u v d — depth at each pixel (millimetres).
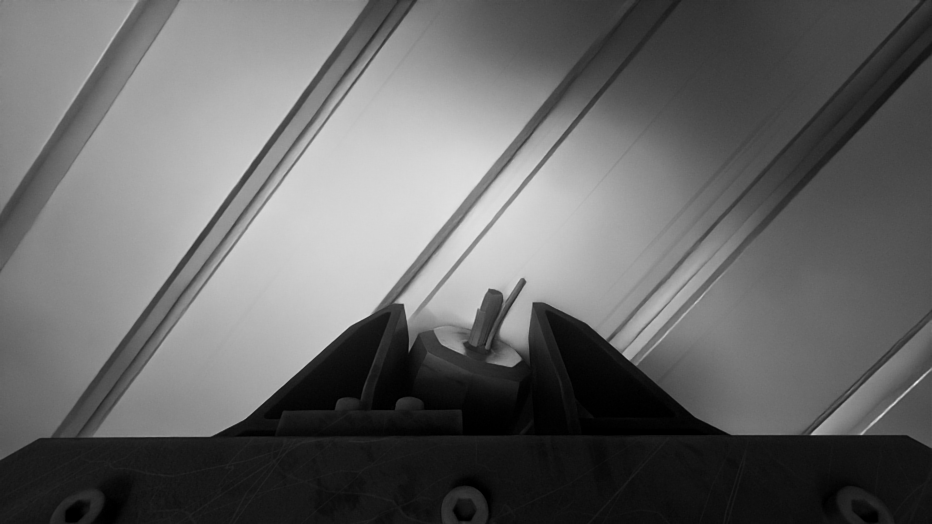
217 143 141
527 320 135
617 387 103
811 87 122
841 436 52
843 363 127
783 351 128
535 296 135
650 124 127
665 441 52
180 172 143
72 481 50
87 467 51
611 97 128
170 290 151
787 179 133
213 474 51
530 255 134
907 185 121
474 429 109
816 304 126
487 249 135
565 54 128
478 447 52
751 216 135
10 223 156
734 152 125
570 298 134
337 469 51
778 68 122
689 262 141
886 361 137
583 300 133
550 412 94
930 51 118
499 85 131
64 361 154
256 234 142
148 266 147
